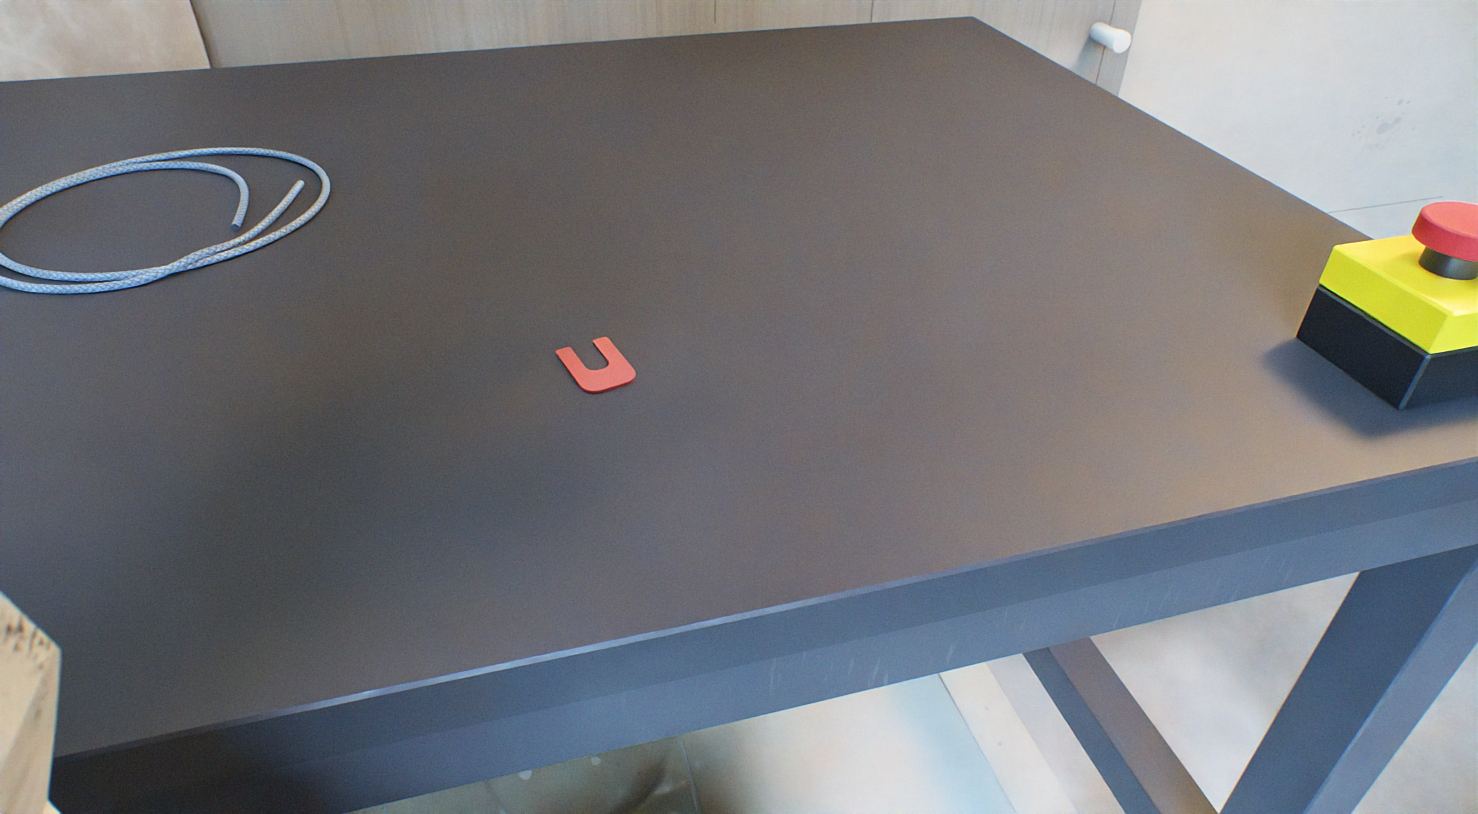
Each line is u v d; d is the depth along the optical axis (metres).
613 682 0.339
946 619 0.390
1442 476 0.414
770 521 0.377
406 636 0.328
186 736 0.297
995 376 0.460
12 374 0.452
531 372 0.459
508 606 0.339
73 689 0.308
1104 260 0.559
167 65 0.889
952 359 0.472
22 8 0.833
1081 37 1.160
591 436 0.419
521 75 0.825
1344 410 0.441
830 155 0.685
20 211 0.595
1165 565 0.394
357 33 0.930
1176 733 1.127
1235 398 0.448
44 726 0.168
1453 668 0.563
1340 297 0.463
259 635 0.327
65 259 0.545
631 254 0.558
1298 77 1.314
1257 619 1.271
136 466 0.399
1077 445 0.418
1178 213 0.613
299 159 0.659
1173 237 0.585
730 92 0.794
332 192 0.624
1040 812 1.033
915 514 0.381
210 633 0.328
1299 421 0.434
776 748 1.095
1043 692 1.173
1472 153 1.497
